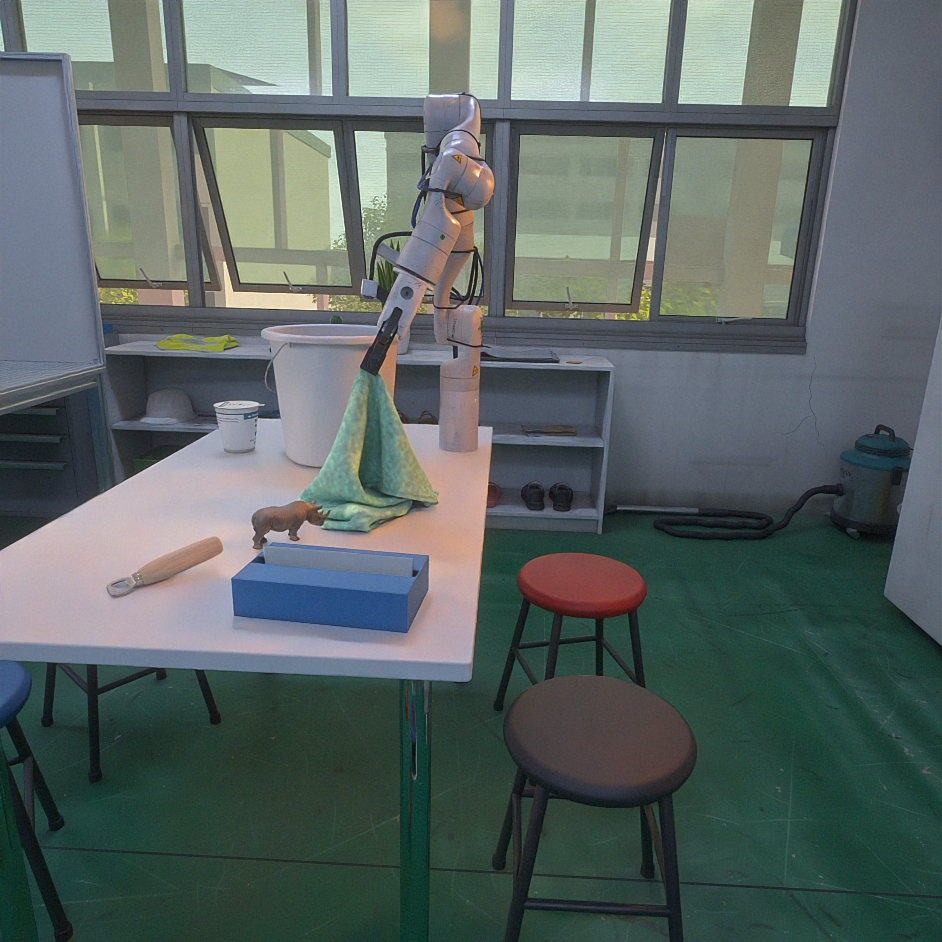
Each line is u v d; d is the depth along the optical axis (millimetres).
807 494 3318
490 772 1694
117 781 1630
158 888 1357
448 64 4321
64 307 2749
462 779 1668
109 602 889
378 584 845
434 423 3315
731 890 1390
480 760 1734
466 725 1865
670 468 3554
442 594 937
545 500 3407
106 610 869
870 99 3060
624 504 3617
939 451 2298
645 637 2339
